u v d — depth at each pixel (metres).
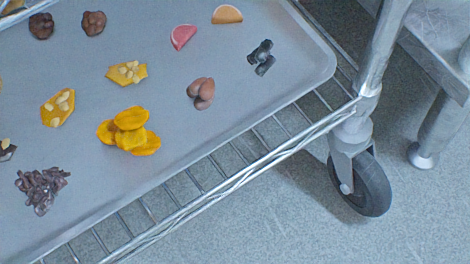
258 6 0.778
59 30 0.762
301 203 0.917
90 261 0.877
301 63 0.748
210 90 0.697
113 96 0.726
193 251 0.885
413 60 1.021
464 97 0.755
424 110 0.983
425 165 0.936
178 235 0.895
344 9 1.061
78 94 0.726
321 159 0.946
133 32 0.762
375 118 0.976
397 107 0.985
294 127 0.968
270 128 0.967
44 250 0.627
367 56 0.688
